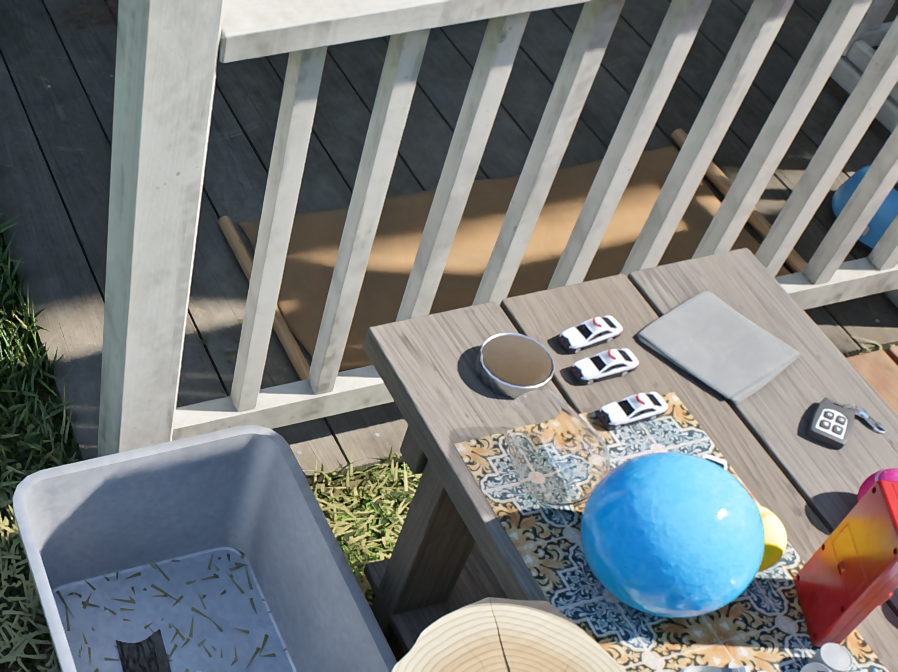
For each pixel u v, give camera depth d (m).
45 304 2.297
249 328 1.803
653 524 1.172
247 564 1.947
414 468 1.519
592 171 2.546
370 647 1.591
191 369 2.201
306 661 1.792
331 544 1.670
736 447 1.404
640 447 1.401
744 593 1.284
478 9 1.422
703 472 1.189
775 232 2.011
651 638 1.250
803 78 1.732
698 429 1.418
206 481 1.839
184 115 1.419
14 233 2.362
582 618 1.264
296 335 2.251
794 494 1.364
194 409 1.943
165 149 1.450
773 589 1.288
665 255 2.390
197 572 1.937
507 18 1.484
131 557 1.919
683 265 1.587
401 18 1.401
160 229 1.546
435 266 1.802
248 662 1.841
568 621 0.989
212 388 2.174
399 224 2.441
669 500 1.173
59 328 2.260
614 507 1.204
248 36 1.360
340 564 1.651
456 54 2.797
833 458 1.396
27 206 2.465
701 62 2.786
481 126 1.610
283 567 1.821
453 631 0.986
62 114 2.649
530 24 2.872
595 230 1.843
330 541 1.673
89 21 2.865
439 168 2.550
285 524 1.791
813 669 1.210
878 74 1.767
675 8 1.576
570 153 2.584
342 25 1.385
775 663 1.234
